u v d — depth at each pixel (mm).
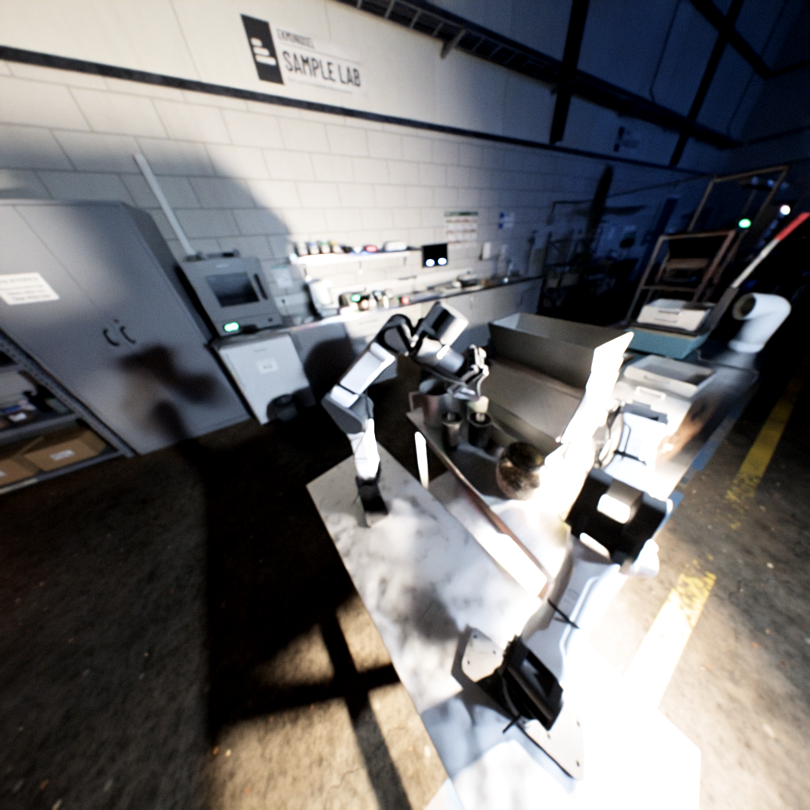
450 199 2883
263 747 731
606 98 3306
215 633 972
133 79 1475
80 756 746
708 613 898
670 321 1190
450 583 541
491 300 3124
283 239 2211
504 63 2430
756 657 798
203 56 1574
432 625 483
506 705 381
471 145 2736
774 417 1743
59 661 941
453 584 539
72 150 1478
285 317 2386
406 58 2110
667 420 411
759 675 766
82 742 769
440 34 2045
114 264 1488
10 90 1307
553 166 3482
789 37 5312
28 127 1377
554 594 350
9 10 1222
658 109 3689
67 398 1653
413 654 450
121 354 1678
